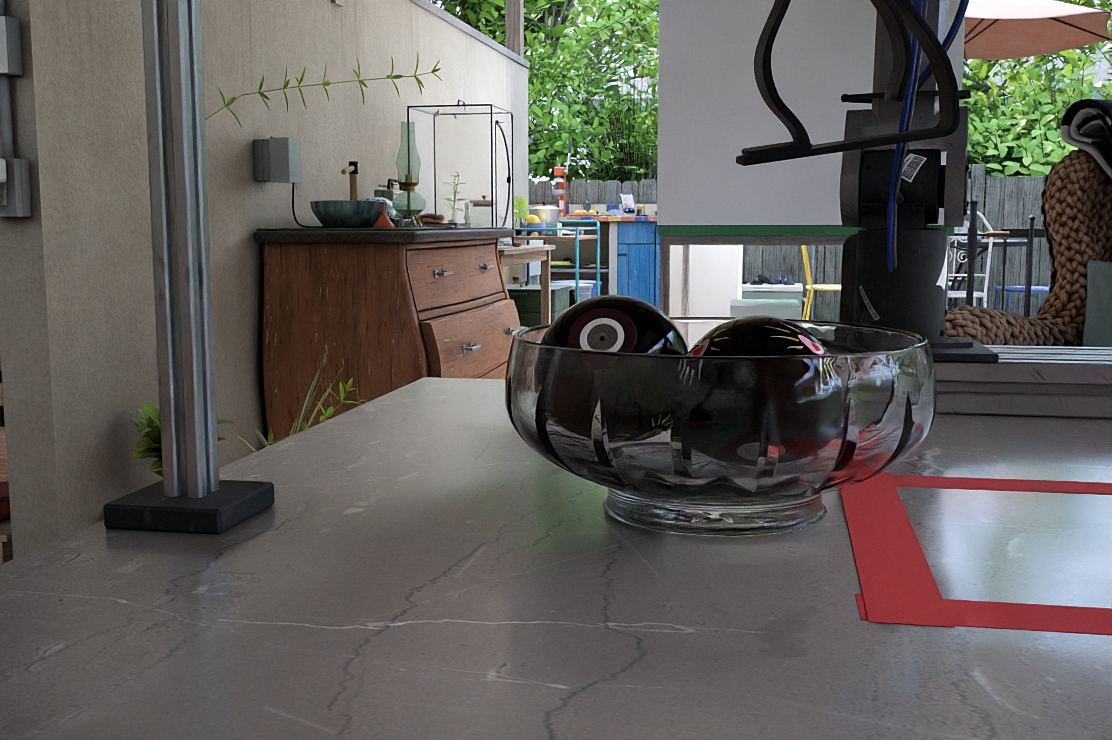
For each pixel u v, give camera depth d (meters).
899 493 0.609
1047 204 2.799
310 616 0.421
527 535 0.529
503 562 0.487
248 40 3.345
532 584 0.457
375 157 4.383
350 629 0.407
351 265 3.359
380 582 0.460
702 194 3.803
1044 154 10.853
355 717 0.335
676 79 3.771
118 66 2.707
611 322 0.557
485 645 0.391
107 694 0.351
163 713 0.338
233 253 3.286
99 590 0.451
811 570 0.475
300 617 0.420
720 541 0.518
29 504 2.536
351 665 0.374
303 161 3.740
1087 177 2.757
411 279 3.387
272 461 0.694
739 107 3.749
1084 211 2.754
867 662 0.376
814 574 0.470
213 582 0.461
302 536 0.528
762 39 0.568
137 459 2.825
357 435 0.778
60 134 2.499
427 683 0.359
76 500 2.586
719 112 3.761
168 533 0.533
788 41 3.697
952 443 0.746
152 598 0.441
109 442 2.707
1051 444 0.742
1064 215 2.763
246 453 3.395
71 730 0.327
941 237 0.881
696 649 0.387
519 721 0.332
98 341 2.654
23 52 2.404
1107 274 2.639
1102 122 2.742
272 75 3.504
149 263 2.857
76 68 2.549
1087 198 2.761
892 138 0.575
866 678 0.363
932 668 0.371
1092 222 2.763
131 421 2.796
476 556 0.496
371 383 3.360
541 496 0.604
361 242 3.306
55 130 2.482
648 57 12.231
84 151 2.585
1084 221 2.756
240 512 0.549
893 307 0.881
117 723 0.331
